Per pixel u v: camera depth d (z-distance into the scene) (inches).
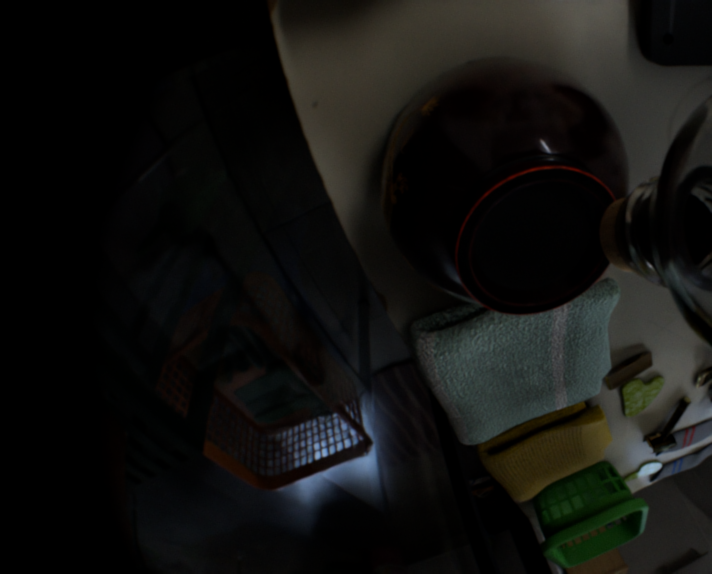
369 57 4.30
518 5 4.81
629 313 12.44
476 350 9.18
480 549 25.85
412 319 8.64
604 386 15.00
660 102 7.48
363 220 6.35
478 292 5.34
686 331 14.85
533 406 12.14
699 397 20.32
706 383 19.40
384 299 7.85
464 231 4.54
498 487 67.02
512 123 4.47
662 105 7.56
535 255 5.75
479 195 4.44
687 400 19.06
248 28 6.63
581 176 4.76
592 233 5.91
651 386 16.44
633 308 12.35
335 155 5.17
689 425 22.81
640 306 12.44
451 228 4.90
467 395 10.17
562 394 12.42
